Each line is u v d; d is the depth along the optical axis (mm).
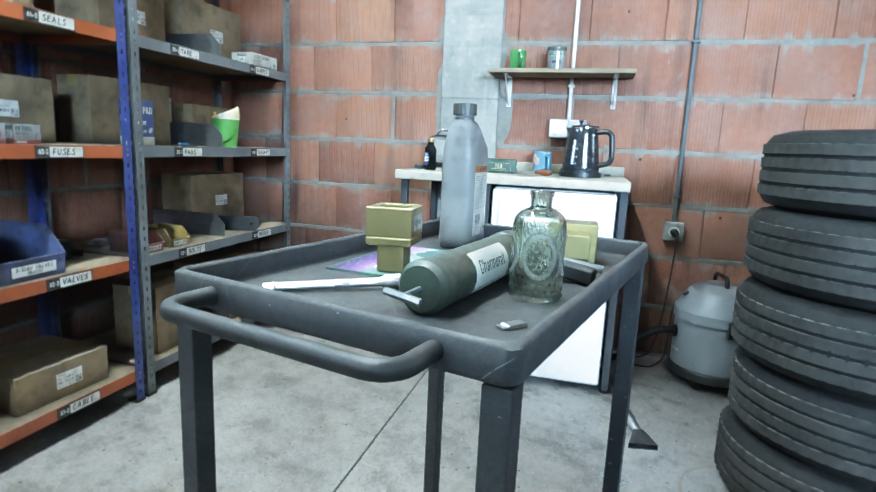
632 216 2690
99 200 2377
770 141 1557
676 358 2433
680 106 2556
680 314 2396
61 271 1739
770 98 2452
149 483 1585
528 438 1924
